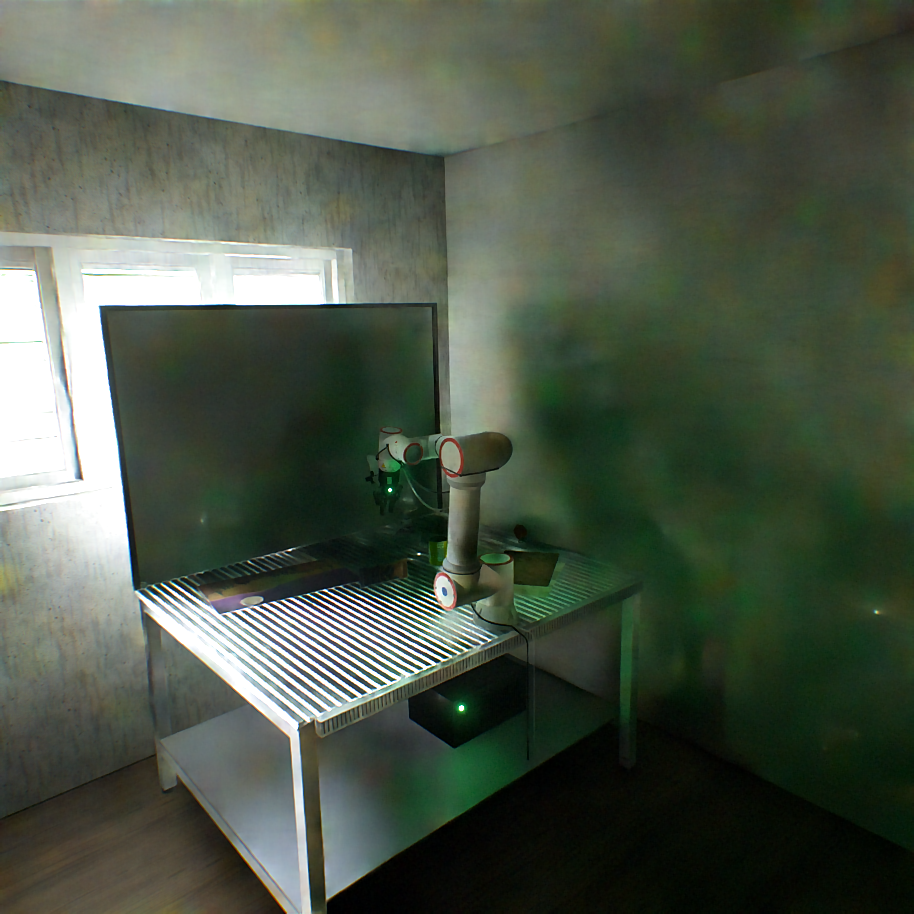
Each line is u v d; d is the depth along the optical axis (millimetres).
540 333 3315
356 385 3166
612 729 3157
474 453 2026
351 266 3354
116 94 2531
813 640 2584
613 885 2320
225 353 2755
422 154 3519
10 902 2324
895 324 2236
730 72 2413
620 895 2282
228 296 3050
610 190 2918
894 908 2233
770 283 2498
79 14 1869
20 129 2436
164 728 2756
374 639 2223
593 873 2369
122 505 2820
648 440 2966
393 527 3344
